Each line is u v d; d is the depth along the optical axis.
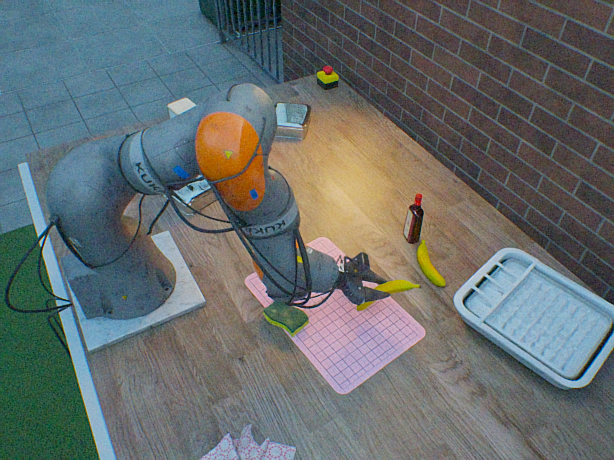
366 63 2.112
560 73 1.363
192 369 1.253
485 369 1.267
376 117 2.047
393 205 1.683
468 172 1.822
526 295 1.380
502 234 1.598
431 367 1.268
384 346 1.305
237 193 0.921
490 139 1.671
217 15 3.826
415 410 1.189
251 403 1.194
